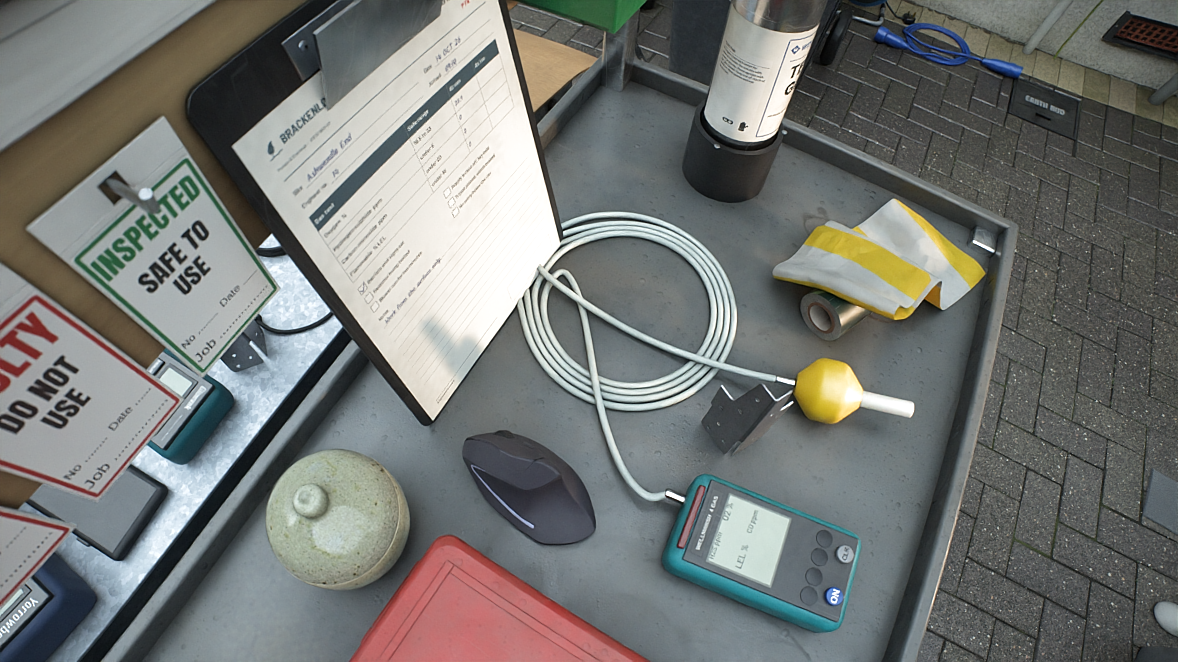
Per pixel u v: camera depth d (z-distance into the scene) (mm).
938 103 2009
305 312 614
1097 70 2151
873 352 539
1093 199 1817
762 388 386
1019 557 1272
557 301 556
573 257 580
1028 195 1811
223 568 436
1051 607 1220
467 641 354
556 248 577
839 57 2106
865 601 436
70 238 216
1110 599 1230
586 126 666
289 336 601
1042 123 1989
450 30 354
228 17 237
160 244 256
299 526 369
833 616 394
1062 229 1751
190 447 520
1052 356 1527
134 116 221
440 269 435
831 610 396
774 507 430
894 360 536
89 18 185
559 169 633
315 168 308
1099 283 1651
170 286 272
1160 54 2004
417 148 370
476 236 459
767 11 433
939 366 534
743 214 611
